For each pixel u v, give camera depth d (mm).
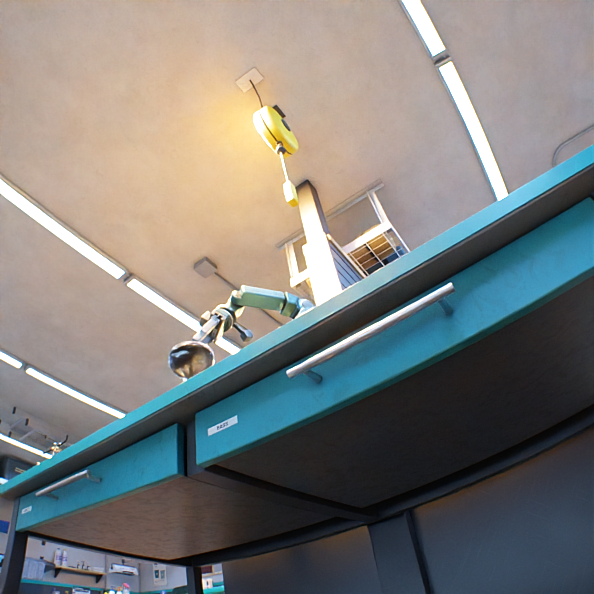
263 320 3065
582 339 550
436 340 497
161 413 665
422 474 833
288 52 1775
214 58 1736
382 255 2304
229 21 1623
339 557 1143
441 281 542
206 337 1088
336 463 696
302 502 810
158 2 1495
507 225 489
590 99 2114
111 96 1756
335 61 1839
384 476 794
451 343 483
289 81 1880
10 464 3984
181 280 2663
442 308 497
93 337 2901
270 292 1219
